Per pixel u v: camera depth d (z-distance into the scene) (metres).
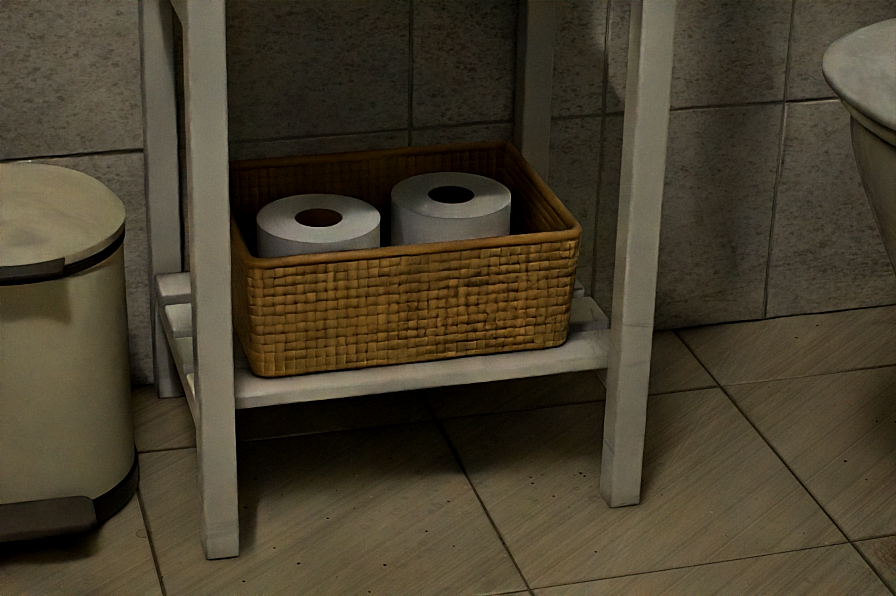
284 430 1.876
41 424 1.640
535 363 1.713
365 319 1.668
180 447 1.841
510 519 1.740
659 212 1.643
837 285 2.131
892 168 1.465
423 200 1.767
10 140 1.802
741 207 2.055
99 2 1.772
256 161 1.818
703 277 2.078
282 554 1.678
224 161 1.515
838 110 2.038
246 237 1.843
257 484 1.783
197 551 1.678
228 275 1.557
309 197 1.767
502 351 1.723
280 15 1.826
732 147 2.021
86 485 1.688
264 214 1.729
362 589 1.633
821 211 2.085
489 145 1.877
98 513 1.705
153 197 1.832
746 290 2.100
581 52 1.928
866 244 2.119
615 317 1.695
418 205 1.756
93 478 1.692
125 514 1.729
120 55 1.798
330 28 1.845
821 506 1.775
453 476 1.806
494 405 1.932
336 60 1.860
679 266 2.064
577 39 1.921
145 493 1.762
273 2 1.818
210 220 1.533
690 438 1.882
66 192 1.640
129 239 1.878
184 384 1.722
